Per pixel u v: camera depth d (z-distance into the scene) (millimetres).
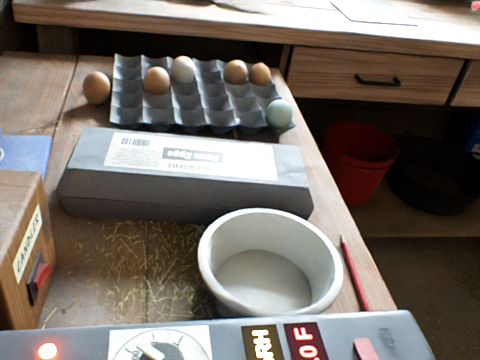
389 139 1567
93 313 431
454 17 1179
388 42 988
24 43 993
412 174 1787
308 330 318
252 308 395
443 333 1449
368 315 336
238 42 1562
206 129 723
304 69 1015
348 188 1517
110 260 484
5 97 716
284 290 478
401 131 1919
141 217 531
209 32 915
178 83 782
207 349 296
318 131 1855
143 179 502
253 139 718
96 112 717
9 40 888
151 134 563
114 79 752
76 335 291
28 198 367
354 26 997
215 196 516
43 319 419
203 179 508
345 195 1543
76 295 445
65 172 499
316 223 579
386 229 1509
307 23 968
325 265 469
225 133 722
